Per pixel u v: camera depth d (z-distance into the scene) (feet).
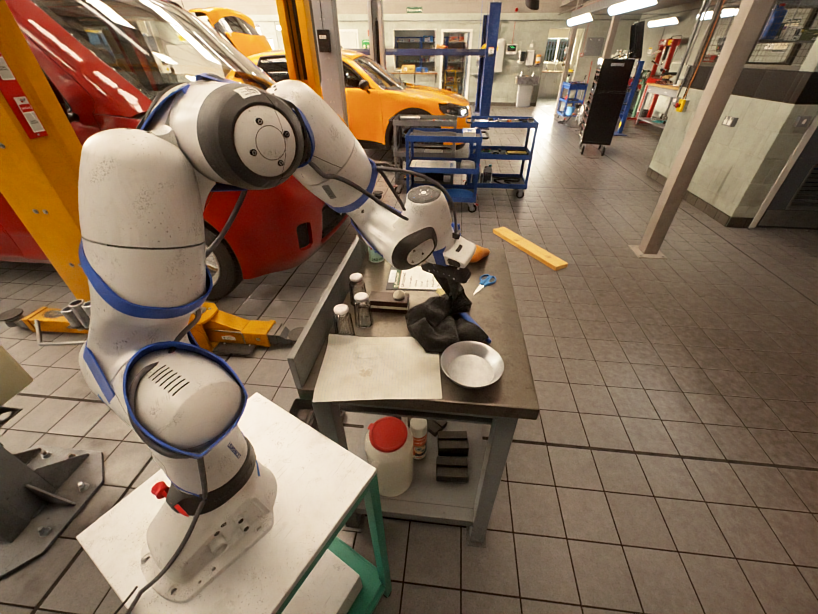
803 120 9.826
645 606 3.727
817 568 4.010
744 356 6.811
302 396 2.693
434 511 4.007
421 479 4.308
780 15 11.390
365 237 2.503
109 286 1.165
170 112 1.217
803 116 9.772
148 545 1.786
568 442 5.298
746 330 7.458
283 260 7.541
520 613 3.679
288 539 1.968
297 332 6.874
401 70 38.855
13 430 5.444
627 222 12.219
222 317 6.821
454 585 3.871
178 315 1.311
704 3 13.388
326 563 3.350
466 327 3.121
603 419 5.632
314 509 2.098
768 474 4.901
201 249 1.332
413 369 2.803
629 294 8.558
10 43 3.848
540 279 9.115
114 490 4.702
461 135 12.225
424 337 2.903
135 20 9.503
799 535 4.281
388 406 2.653
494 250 4.503
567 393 6.061
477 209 13.191
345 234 11.348
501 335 3.147
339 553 3.699
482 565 4.022
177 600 1.727
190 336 1.654
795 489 4.733
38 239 4.880
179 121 1.178
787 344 7.096
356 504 2.209
